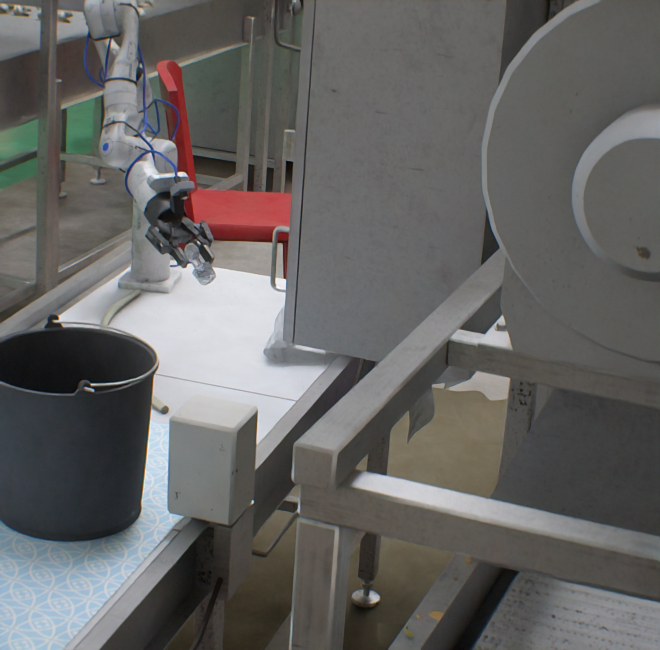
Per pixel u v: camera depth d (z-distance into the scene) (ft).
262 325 11.485
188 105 24.330
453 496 4.436
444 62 6.680
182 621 8.235
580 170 4.531
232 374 10.574
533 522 4.317
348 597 12.564
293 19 21.467
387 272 7.074
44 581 7.807
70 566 7.974
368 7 6.726
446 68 6.685
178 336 11.158
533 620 6.361
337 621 4.665
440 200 6.879
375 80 6.817
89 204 22.285
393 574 12.970
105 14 10.684
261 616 12.187
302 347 11.132
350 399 4.702
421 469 14.907
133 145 10.524
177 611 8.327
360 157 6.952
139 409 8.171
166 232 10.123
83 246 20.479
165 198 10.215
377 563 12.413
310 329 7.301
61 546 8.163
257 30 20.723
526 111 4.829
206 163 24.812
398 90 6.793
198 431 8.145
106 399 7.951
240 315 11.648
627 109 4.707
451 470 14.931
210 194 17.944
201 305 11.789
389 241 7.025
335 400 10.849
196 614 8.639
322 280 7.202
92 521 8.205
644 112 4.514
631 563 4.201
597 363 5.015
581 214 4.546
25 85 15.550
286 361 10.863
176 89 16.385
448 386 12.207
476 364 5.237
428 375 5.102
